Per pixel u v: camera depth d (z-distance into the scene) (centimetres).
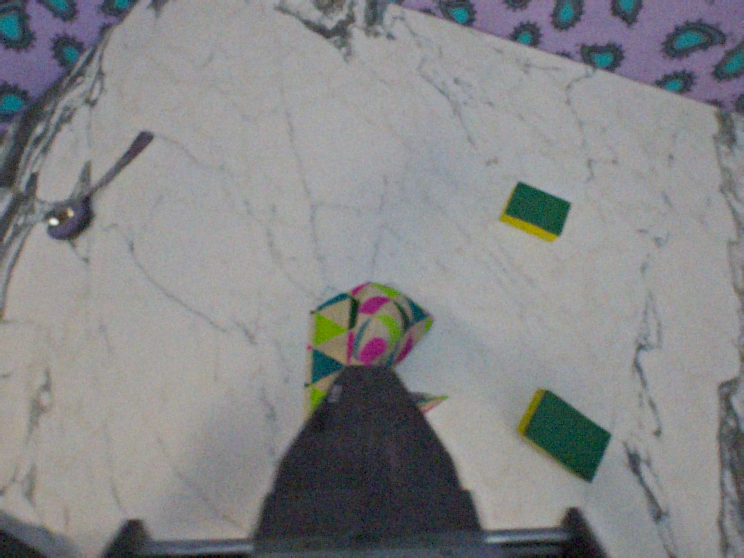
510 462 31.7
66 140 43.0
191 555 8.3
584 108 47.0
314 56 49.2
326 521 8.4
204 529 29.3
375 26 51.7
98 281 36.8
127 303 36.0
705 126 46.5
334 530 8.2
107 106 45.1
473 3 48.5
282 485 9.8
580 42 47.4
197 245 38.5
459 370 34.5
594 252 39.4
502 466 31.6
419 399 23.2
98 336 34.7
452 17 51.6
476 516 8.9
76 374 33.4
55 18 43.7
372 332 21.4
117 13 50.1
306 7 52.8
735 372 35.1
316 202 40.8
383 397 14.0
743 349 35.9
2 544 27.6
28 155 42.1
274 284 37.1
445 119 45.7
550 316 36.7
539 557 9.9
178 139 43.5
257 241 38.9
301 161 42.8
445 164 43.2
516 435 32.5
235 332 35.2
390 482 10.2
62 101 45.2
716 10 38.5
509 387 34.0
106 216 39.5
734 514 30.7
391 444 11.7
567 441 30.3
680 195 42.5
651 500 30.9
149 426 32.0
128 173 41.6
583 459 29.9
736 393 34.4
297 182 41.7
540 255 39.1
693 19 40.0
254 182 41.6
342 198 41.1
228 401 32.9
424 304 36.8
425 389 33.8
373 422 12.6
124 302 36.0
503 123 45.7
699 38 41.4
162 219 39.5
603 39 45.9
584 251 39.4
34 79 44.1
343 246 38.9
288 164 42.6
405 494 9.3
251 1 53.0
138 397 32.9
